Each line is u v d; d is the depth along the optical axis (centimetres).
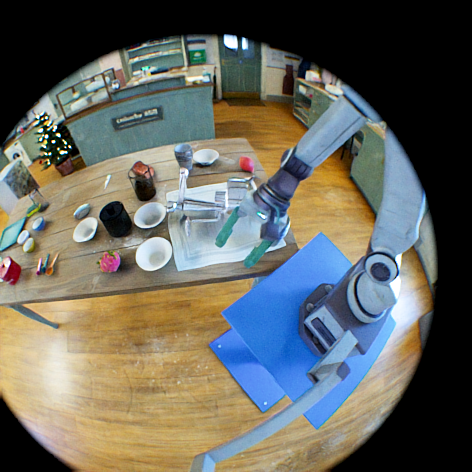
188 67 261.2
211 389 124.5
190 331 143.5
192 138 228.0
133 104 172.3
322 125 19.5
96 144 208.5
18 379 125.9
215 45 214.9
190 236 74.3
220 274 72.2
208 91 169.8
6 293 76.8
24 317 156.0
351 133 17.2
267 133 255.2
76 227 82.6
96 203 95.1
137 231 83.6
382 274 26.8
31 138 266.2
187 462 99.4
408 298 130.9
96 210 92.6
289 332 58.1
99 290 73.1
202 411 117.8
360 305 35.7
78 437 105.9
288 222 64.9
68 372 132.2
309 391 25.7
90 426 111.8
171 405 120.8
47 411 114.3
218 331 142.0
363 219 175.3
